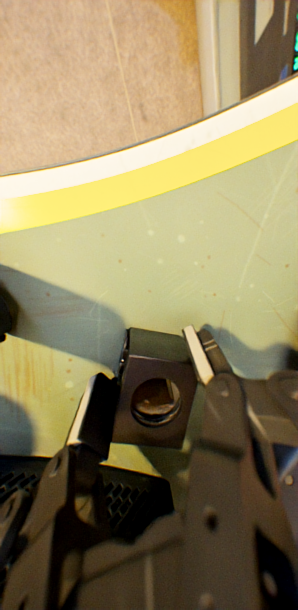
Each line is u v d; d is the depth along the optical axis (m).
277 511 0.060
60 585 0.060
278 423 0.062
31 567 0.063
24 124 0.818
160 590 0.050
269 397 0.066
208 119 0.118
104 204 0.120
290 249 0.138
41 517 0.076
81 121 0.829
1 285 0.124
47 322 0.132
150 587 0.051
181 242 0.129
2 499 0.148
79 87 0.813
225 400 0.066
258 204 0.129
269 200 0.130
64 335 0.135
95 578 0.058
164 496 0.157
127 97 0.831
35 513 0.079
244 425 0.060
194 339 0.097
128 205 0.121
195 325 0.144
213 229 0.130
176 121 0.861
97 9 0.786
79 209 0.119
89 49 0.799
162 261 0.131
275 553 0.059
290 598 0.057
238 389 0.067
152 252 0.129
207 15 0.707
